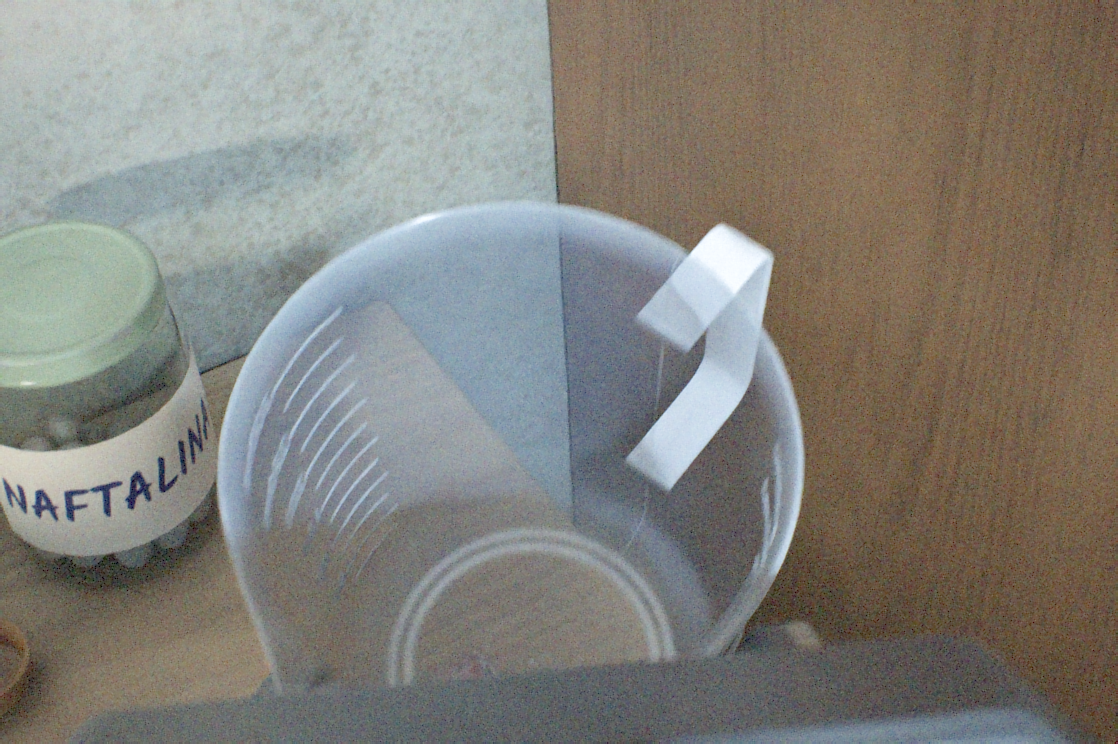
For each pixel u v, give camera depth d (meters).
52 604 0.649
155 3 0.628
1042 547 0.563
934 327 0.567
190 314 0.726
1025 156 0.491
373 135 0.722
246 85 0.672
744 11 0.591
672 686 0.165
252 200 0.708
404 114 0.724
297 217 0.726
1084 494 0.531
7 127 0.626
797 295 0.639
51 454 0.596
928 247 0.551
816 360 0.646
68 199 0.659
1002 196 0.507
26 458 0.598
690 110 0.654
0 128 0.624
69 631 0.639
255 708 0.169
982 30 0.485
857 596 0.694
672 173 0.688
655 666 0.171
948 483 0.598
